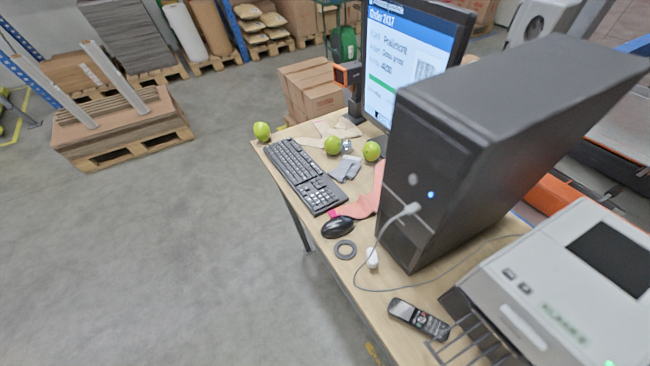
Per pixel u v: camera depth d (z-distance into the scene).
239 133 2.394
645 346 0.265
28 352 1.309
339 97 1.743
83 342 1.328
